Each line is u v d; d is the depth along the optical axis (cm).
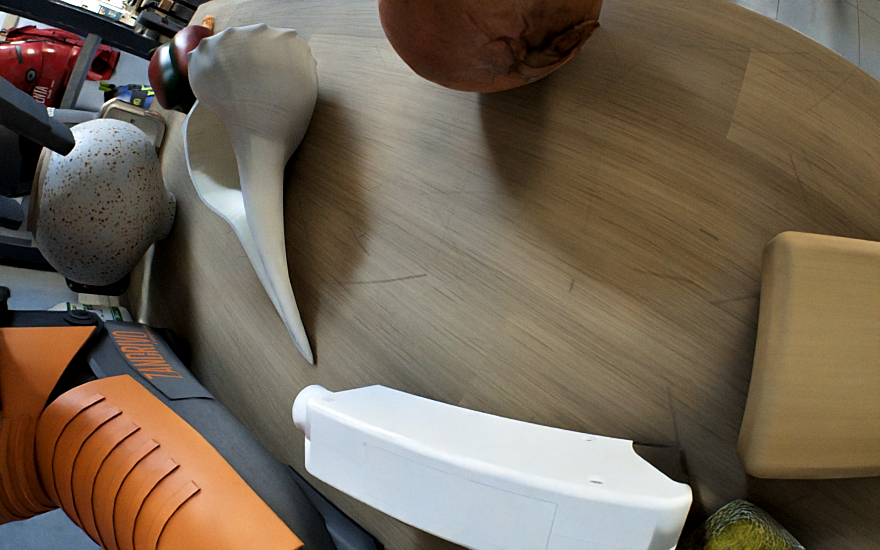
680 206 10.7
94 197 19.6
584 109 12.6
